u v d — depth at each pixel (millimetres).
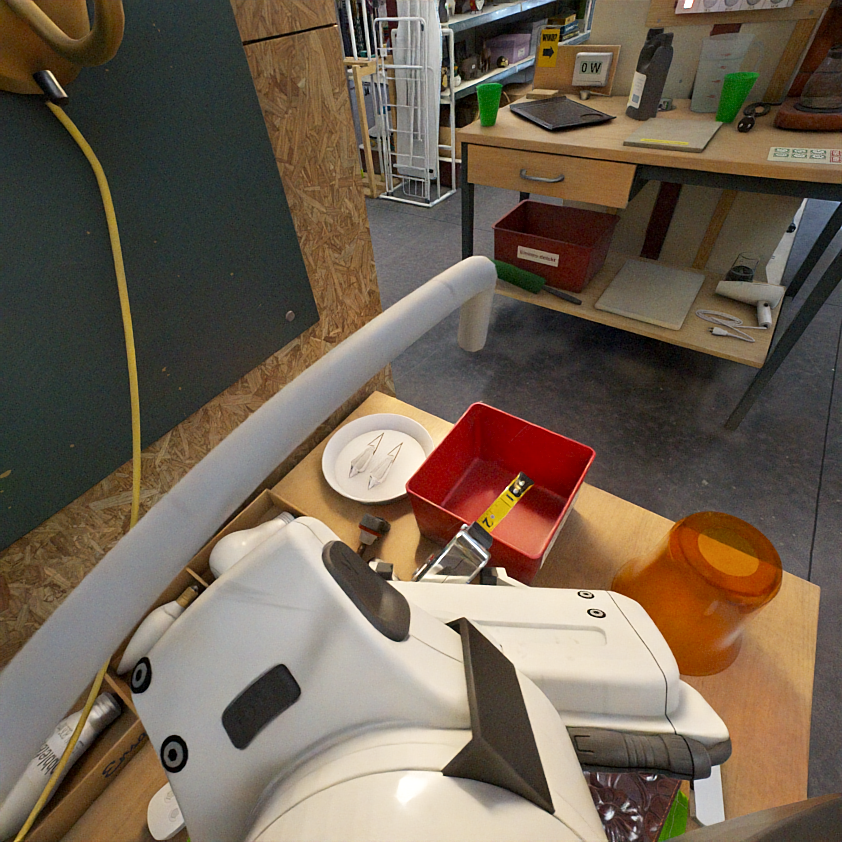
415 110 2994
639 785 351
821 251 1561
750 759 373
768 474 1484
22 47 242
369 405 686
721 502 1423
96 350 343
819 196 1099
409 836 77
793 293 1681
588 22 4430
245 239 411
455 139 3217
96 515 414
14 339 300
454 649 121
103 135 298
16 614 391
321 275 533
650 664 168
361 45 5020
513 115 1551
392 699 101
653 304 1640
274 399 53
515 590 225
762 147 1168
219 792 107
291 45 398
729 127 1298
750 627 440
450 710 99
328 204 500
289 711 105
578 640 187
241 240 408
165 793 372
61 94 258
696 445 1584
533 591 225
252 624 111
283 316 484
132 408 352
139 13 292
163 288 367
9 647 398
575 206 2001
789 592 460
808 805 57
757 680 410
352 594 111
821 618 1178
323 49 425
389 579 267
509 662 130
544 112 1514
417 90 2879
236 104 360
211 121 349
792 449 1547
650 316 1591
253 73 380
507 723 99
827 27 1198
